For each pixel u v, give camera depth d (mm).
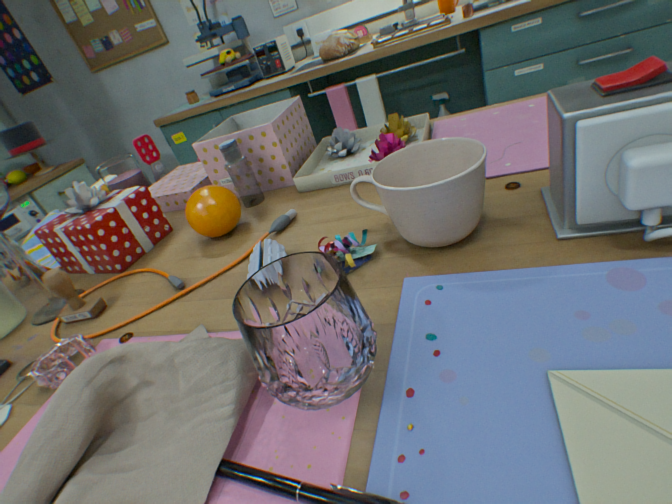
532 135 487
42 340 459
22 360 435
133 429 293
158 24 2460
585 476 176
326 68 1735
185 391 270
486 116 591
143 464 265
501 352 246
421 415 229
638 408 192
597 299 256
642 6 1359
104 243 525
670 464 170
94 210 559
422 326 285
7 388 398
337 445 233
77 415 270
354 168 537
